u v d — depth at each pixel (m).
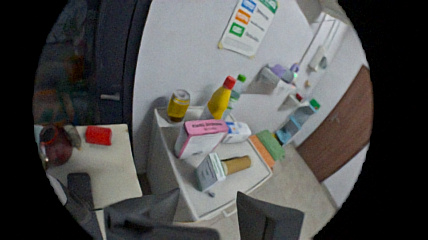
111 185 0.234
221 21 0.379
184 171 0.340
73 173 0.187
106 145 0.290
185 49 0.404
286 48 0.635
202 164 0.312
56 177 0.152
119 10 0.243
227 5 0.341
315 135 1.766
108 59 0.324
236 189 0.344
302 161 1.870
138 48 0.349
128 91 0.434
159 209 0.066
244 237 0.063
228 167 0.348
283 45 0.603
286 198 1.167
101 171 0.245
